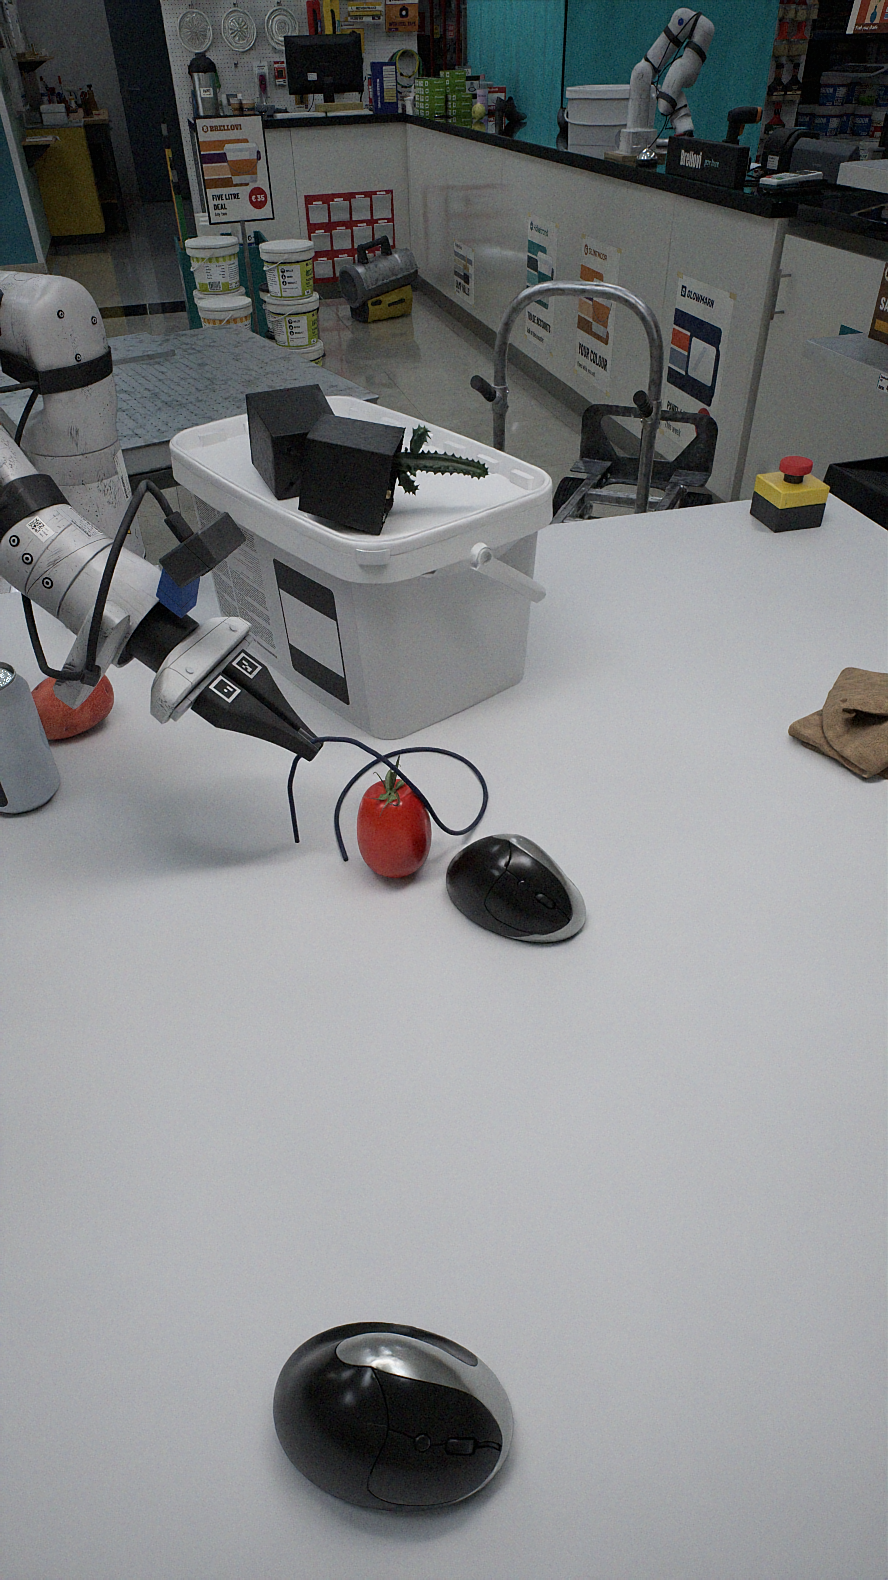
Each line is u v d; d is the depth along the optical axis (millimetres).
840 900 721
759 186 2906
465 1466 418
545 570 1174
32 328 899
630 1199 542
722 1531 421
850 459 2767
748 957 679
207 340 2643
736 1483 435
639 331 3804
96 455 995
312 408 859
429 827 730
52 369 921
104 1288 511
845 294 2661
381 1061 619
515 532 832
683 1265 512
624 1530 422
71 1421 462
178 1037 638
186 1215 541
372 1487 413
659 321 3638
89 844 794
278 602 921
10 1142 580
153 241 8838
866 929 697
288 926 715
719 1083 599
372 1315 496
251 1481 441
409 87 7592
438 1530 424
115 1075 616
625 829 791
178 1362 481
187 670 659
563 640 1038
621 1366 474
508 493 875
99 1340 490
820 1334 483
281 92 7452
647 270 3654
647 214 3577
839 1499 429
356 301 6006
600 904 724
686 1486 435
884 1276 505
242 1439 454
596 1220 533
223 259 4228
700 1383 467
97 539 663
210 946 701
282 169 6375
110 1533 427
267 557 895
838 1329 485
